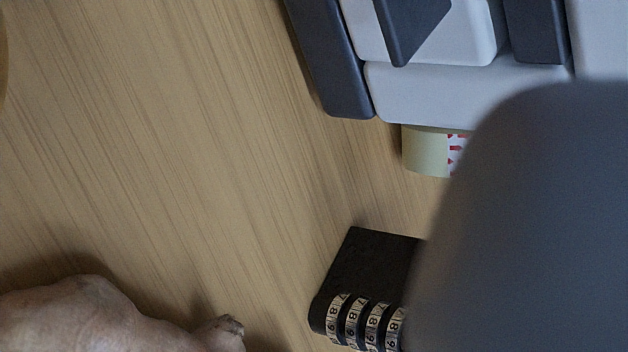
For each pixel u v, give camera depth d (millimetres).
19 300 192
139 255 246
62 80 215
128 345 210
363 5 256
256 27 277
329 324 315
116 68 230
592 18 216
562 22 225
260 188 290
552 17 223
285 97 295
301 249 315
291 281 312
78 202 224
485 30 239
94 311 201
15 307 190
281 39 289
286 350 315
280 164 298
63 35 213
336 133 325
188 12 250
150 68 240
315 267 324
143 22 236
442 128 341
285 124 297
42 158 212
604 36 217
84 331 197
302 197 311
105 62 226
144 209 245
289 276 310
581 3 214
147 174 245
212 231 272
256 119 284
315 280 325
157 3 239
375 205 356
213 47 261
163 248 254
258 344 300
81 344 195
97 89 225
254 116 282
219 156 270
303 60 301
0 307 191
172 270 258
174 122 251
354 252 332
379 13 208
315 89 310
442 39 247
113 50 228
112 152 232
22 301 192
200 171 264
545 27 227
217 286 277
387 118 285
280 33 288
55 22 210
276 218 300
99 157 229
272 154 293
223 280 279
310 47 282
